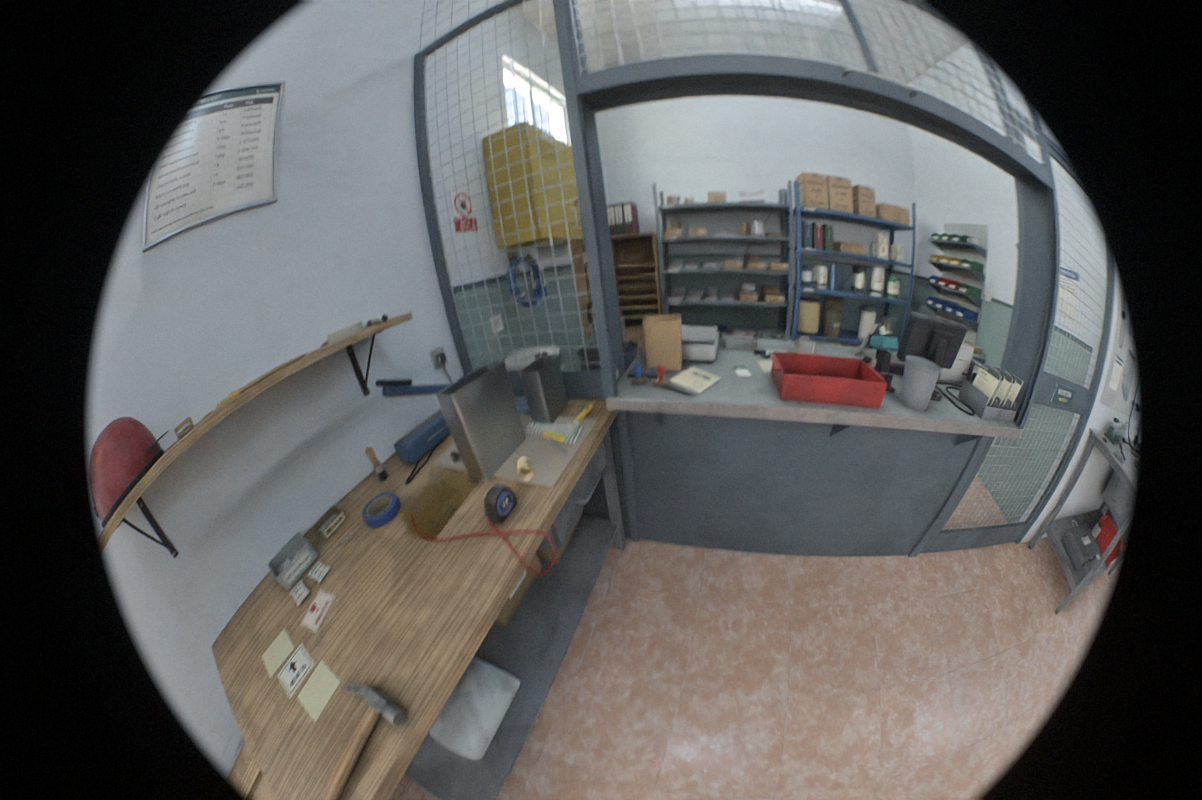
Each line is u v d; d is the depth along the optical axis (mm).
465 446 678
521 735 570
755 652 875
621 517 1326
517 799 448
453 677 326
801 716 603
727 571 1223
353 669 286
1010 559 613
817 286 2151
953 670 428
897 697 491
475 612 418
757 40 963
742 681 788
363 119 448
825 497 1004
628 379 935
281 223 379
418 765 409
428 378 1034
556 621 932
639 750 625
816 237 1907
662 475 1191
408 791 368
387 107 499
